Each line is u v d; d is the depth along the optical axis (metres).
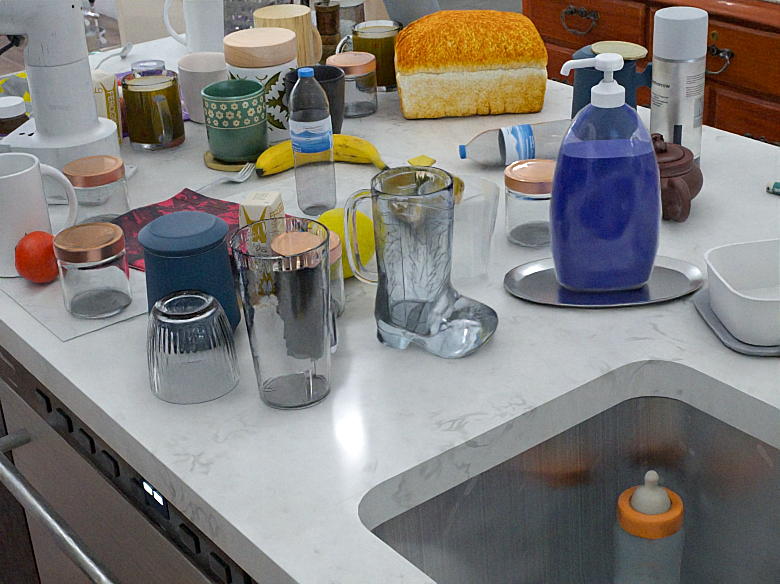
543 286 1.335
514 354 1.213
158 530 1.227
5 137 1.637
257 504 1.016
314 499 1.018
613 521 1.250
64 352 1.263
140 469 1.128
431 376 1.184
